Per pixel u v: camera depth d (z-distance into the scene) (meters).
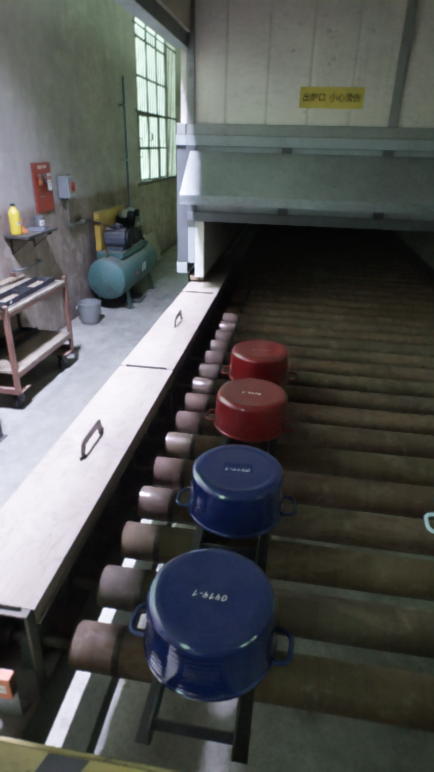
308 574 1.120
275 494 1.114
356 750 1.528
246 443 1.549
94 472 1.182
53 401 3.539
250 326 2.583
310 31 2.250
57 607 1.081
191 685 0.778
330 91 2.336
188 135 2.503
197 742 1.538
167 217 8.657
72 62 4.666
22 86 3.880
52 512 1.051
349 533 1.235
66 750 0.687
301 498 1.385
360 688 0.858
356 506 1.369
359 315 2.775
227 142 2.489
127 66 6.094
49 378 3.882
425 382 1.986
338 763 1.494
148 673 0.899
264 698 0.875
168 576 0.872
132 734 1.555
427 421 1.716
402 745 1.544
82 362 4.180
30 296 3.377
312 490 1.376
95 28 5.096
